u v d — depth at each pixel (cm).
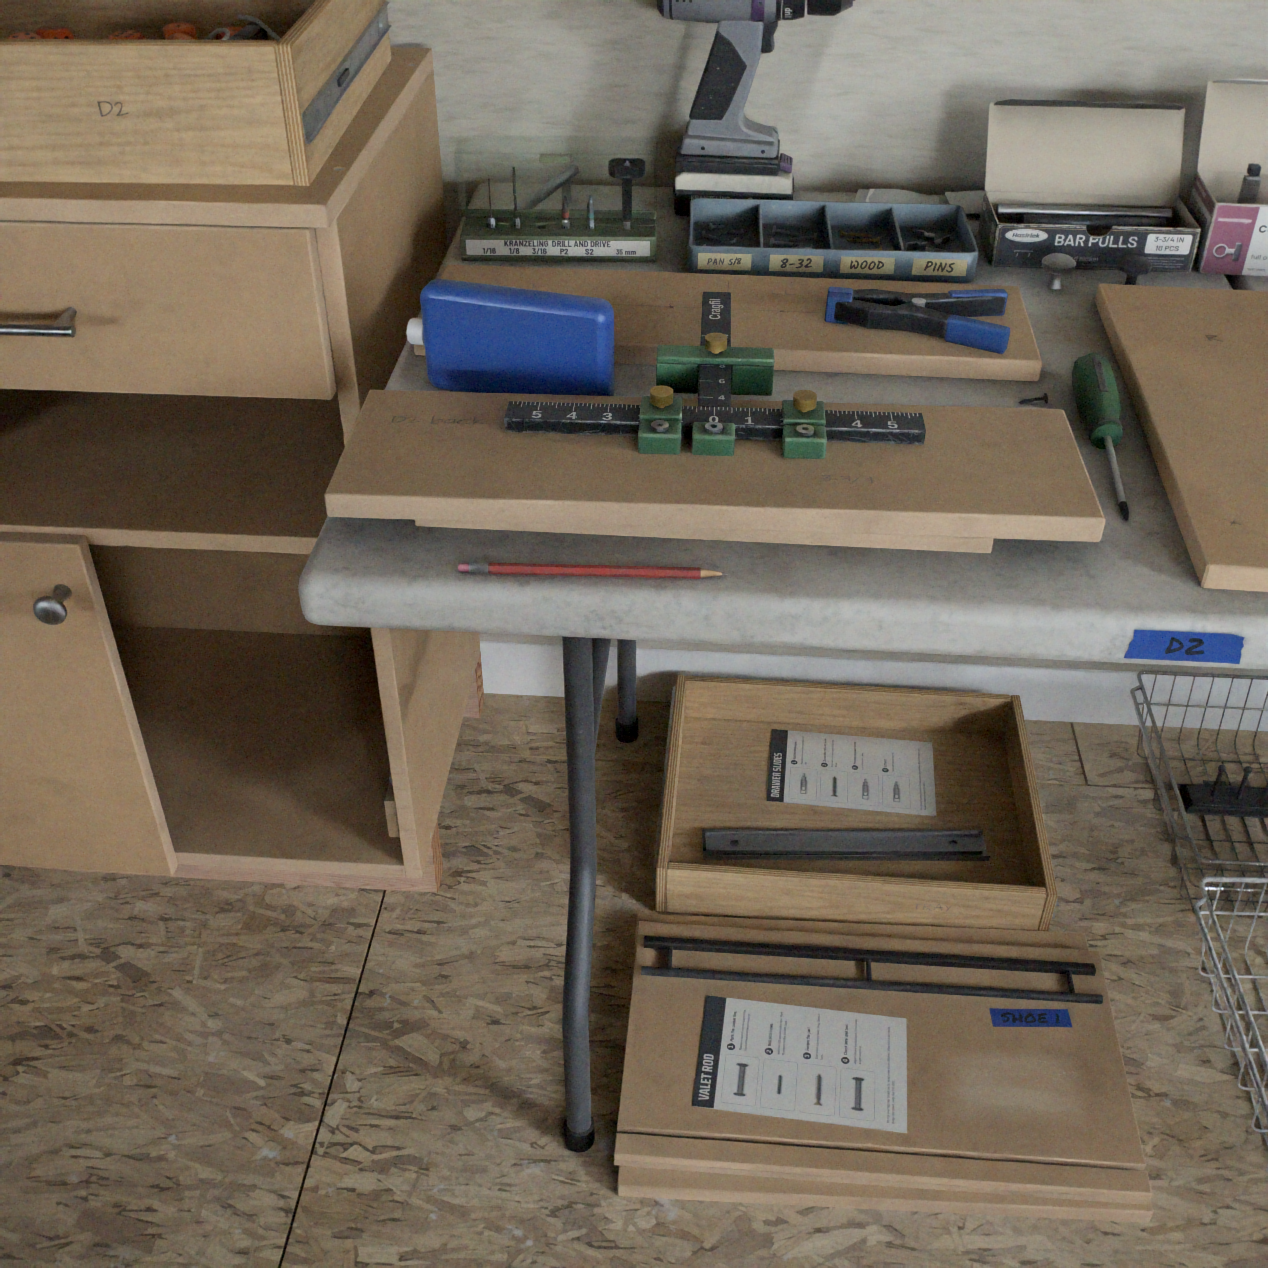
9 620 138.8
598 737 192.8
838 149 151.3
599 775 186.9
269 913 168.0
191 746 175.1
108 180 114.1
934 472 98.1
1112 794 183.9
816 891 163.6
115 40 108.0
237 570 187.6
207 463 143.4
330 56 118.4
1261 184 136.9
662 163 153.7
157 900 169.6
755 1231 136.2
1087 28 141.9
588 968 131.8
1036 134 138.5
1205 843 177.0
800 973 156.2
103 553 187.5
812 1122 141.4
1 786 153.4
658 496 95.6
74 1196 138.9
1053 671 191.2
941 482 97.0
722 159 141.8
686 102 149.5
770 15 134.0
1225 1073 150.2
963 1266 133.3
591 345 108.8
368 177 122.6
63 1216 137.2
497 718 195.9
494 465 98.8
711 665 194.4
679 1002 153.1
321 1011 156.7
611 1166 141.7
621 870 173.5
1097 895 170.2
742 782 184.1
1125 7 140.4
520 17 145.5
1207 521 96.7
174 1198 138.8
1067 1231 136.1
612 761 189.4
